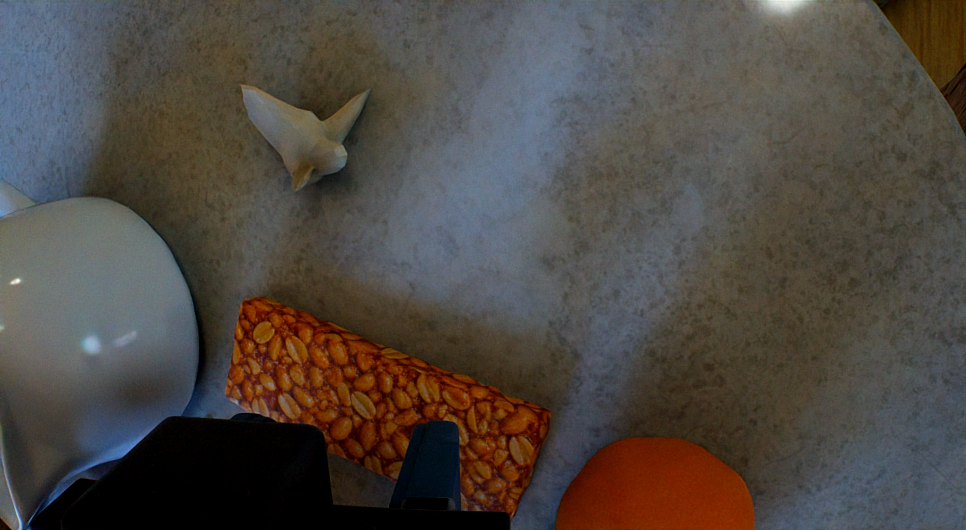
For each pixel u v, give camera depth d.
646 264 0.191
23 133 0.274
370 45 0.208
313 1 0.212
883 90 0.159
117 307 0.207
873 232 0.167
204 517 0.078
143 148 0.247
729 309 0.184
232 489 0.085
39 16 0.259
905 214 0.162
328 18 0.211
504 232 0.203
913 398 0.169
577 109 0.190
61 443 0.199
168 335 0.226
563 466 0.210
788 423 0.183
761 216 0.177
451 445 0.155
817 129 0.167
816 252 0.173
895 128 0.160
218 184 0.237
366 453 0.217
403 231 0.215
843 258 0.171
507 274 0.205
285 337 0.220
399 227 0.215
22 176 0.278
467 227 0.207
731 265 0.182
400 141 0.210
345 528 0.111
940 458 0.168
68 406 0.195
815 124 0.167
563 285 0.200
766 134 0.173
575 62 0.187
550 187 0.196
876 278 0.168
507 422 0.198
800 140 0.170
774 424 0.185
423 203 0.211
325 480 0.105
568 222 0.196
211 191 0.238
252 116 0.206
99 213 0.225
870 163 0.164
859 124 0.163
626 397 0.199
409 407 0.209
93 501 0.079
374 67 0.208
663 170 0.184
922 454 0.170
